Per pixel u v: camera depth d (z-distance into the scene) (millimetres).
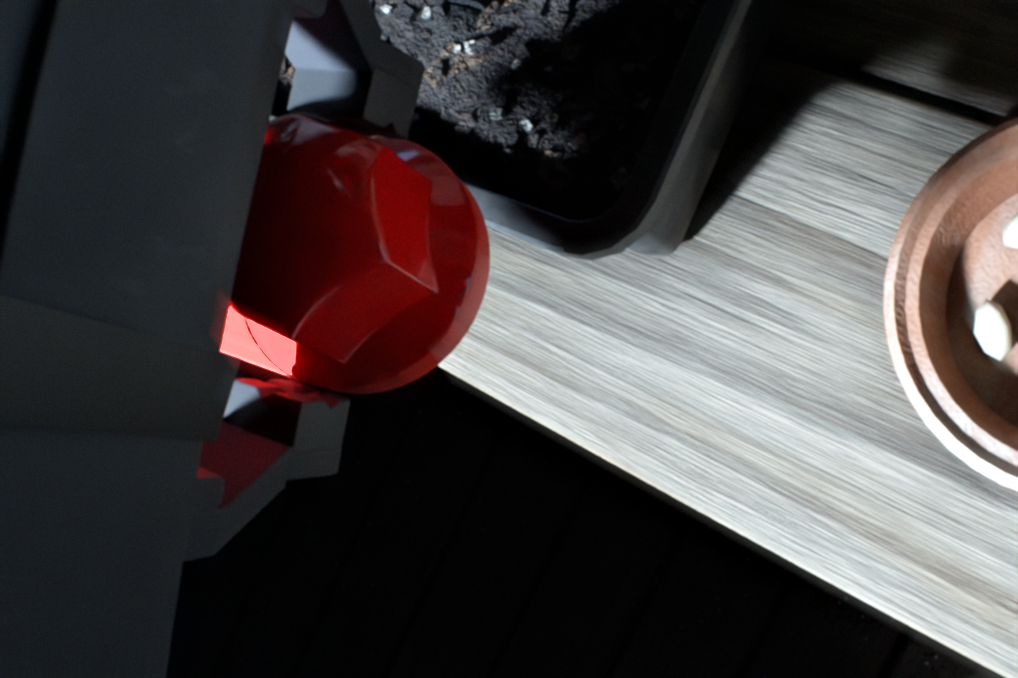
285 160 148
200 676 1452
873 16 231
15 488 98
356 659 1306
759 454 228
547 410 259
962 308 205
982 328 196
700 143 224
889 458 212
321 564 1364
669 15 216
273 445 157
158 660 125
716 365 238
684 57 195
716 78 196
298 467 159
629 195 197
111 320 106
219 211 117
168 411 113
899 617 206
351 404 1385
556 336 262
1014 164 195
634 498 1144
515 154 225
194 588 1488
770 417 228
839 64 238
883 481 212
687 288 245
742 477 229
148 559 119
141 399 107
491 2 241
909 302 200
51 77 91
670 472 239
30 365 87
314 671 1339
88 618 111
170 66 105
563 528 1199
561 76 227
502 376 268
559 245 203
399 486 1318
